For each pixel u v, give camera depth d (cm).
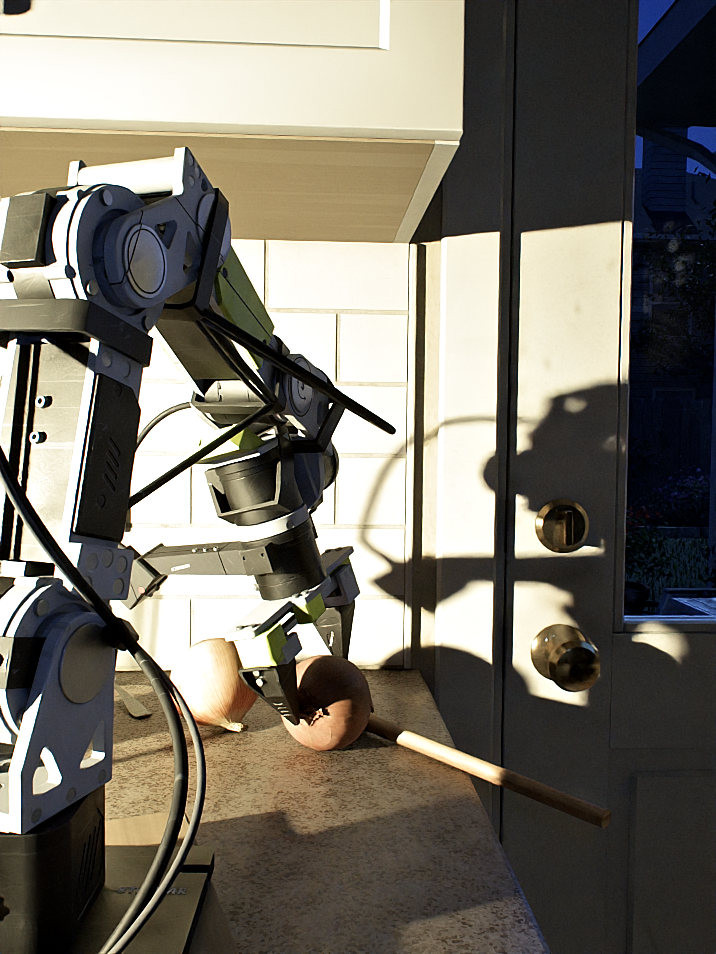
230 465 60.1
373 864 48.7
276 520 60.7
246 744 67.3
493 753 90.8
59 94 53.9
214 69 54.4
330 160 61.2
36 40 53.7
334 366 87.3
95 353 40.1
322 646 88.5
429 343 88.5
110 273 39.9
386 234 83.6
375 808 56.0
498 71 86.1
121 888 41.2
